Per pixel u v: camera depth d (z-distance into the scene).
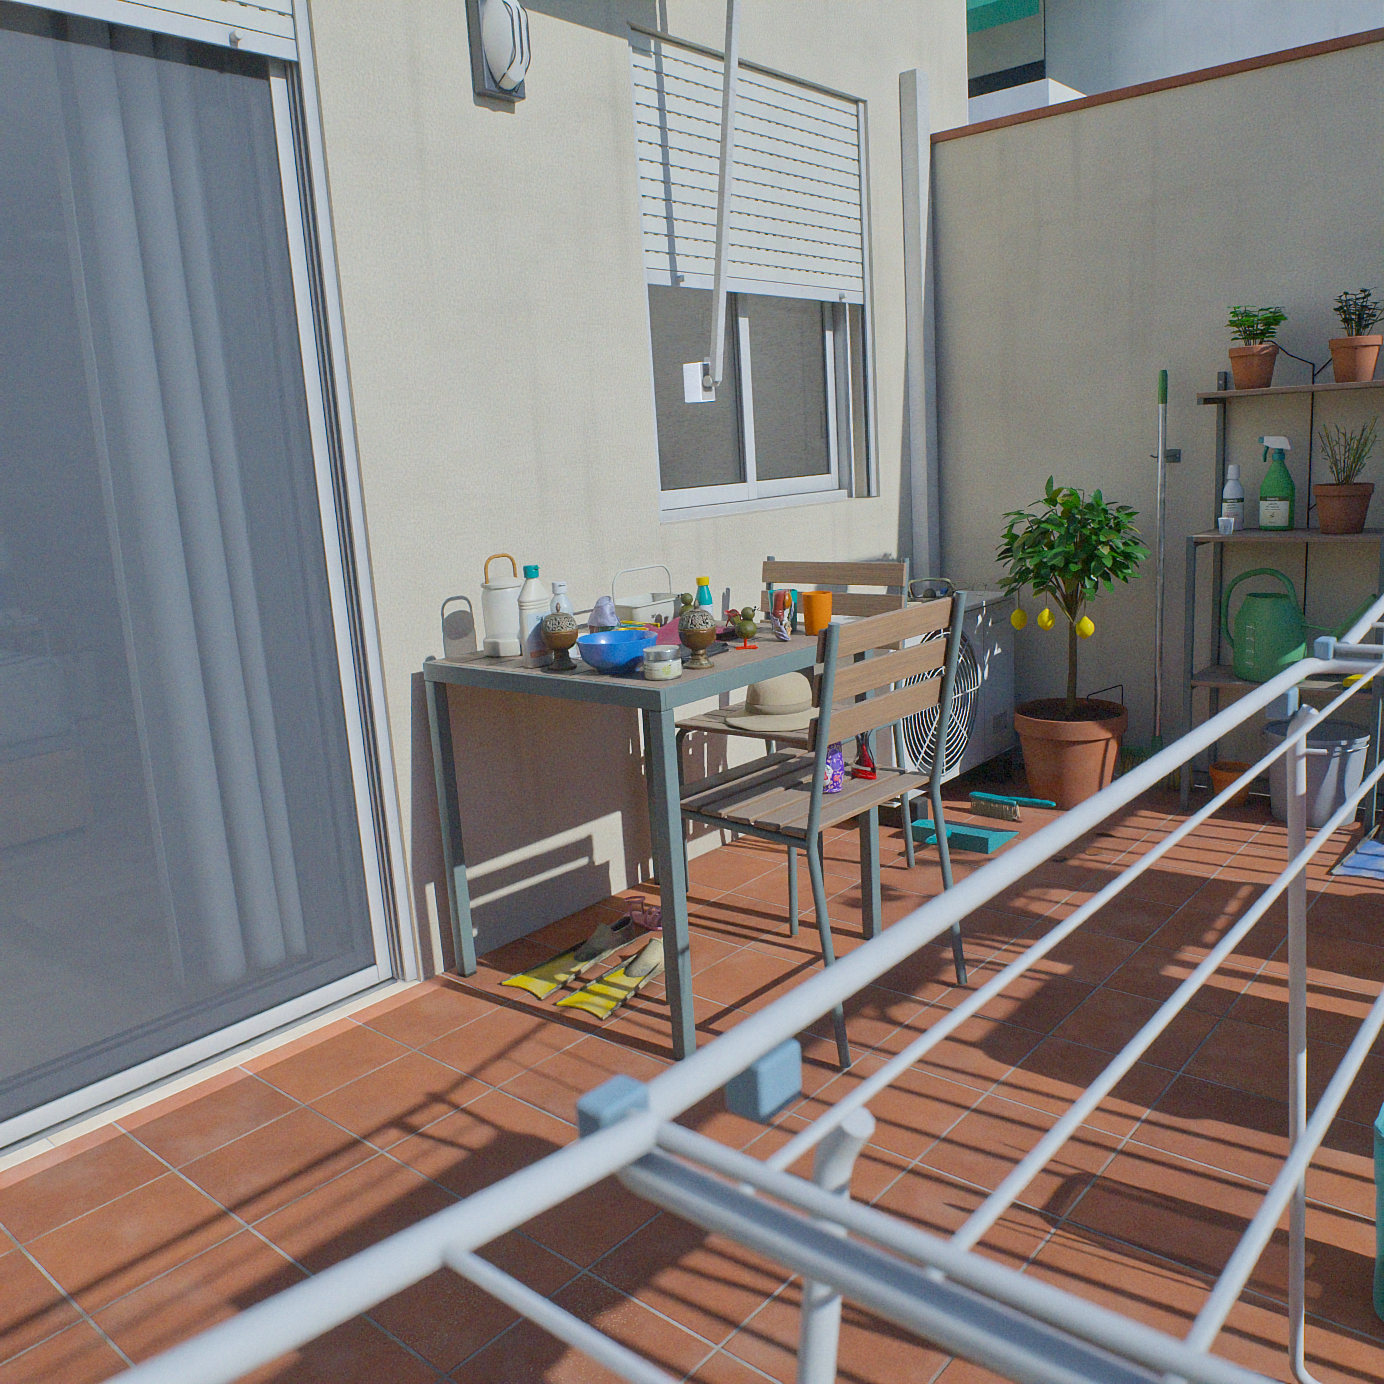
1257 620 3.288
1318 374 3.267
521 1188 0.350
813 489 3.876
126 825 2.184
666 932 2.186
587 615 2.947
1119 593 3.764
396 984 2.643
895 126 3.811
